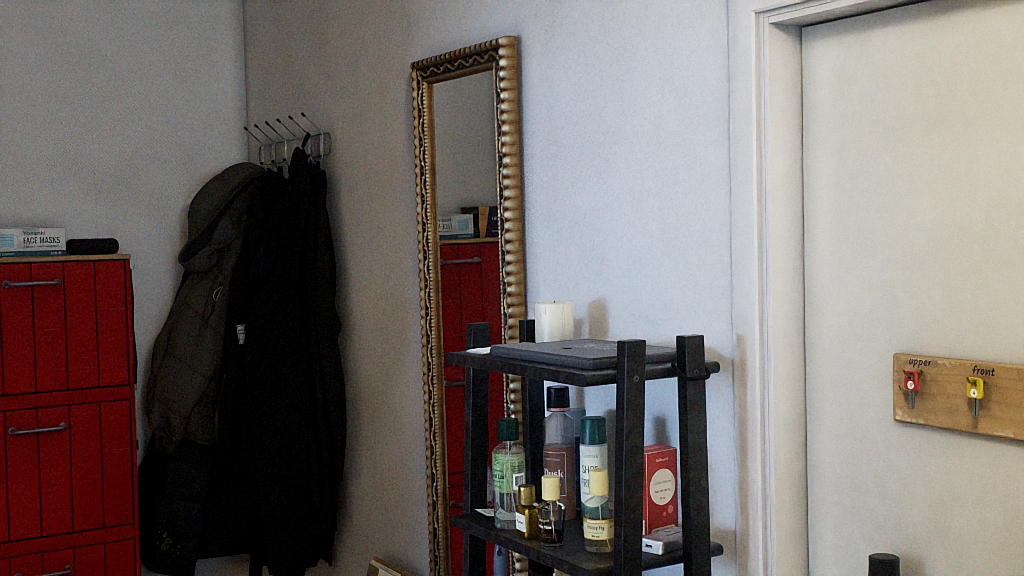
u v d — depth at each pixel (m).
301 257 3.279
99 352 3.395
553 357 1.873
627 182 2.121
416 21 2.774
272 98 3.578
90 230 3.548
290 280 3.229
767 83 1.817
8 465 3.284
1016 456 1.557
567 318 2.131
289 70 3.453
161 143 3.645
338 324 3.149
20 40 3.439
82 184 3.534
